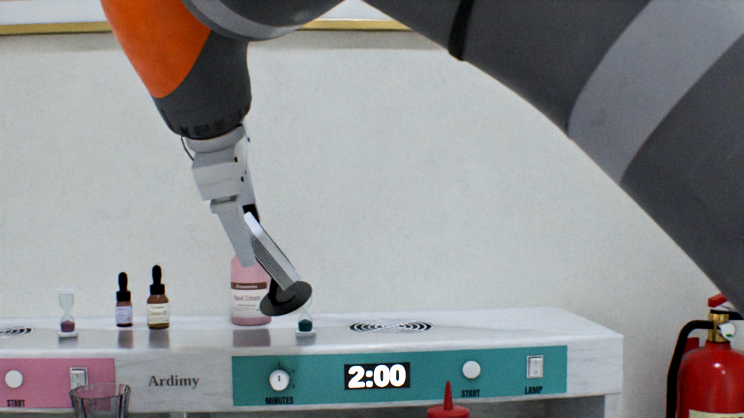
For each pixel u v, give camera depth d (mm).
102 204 1161
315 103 1187
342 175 1196
